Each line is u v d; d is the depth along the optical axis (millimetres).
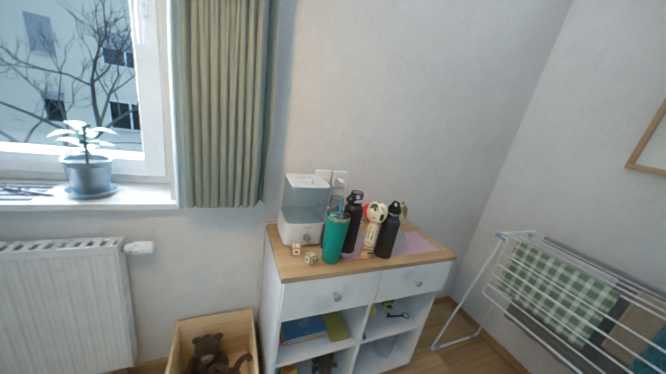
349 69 1010
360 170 1217
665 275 1035
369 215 904
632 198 1121
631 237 1121
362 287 952
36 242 795
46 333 860
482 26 1176
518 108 1488
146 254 977
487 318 1711
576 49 1314
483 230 1752
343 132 1105
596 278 1017
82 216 849
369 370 1283
